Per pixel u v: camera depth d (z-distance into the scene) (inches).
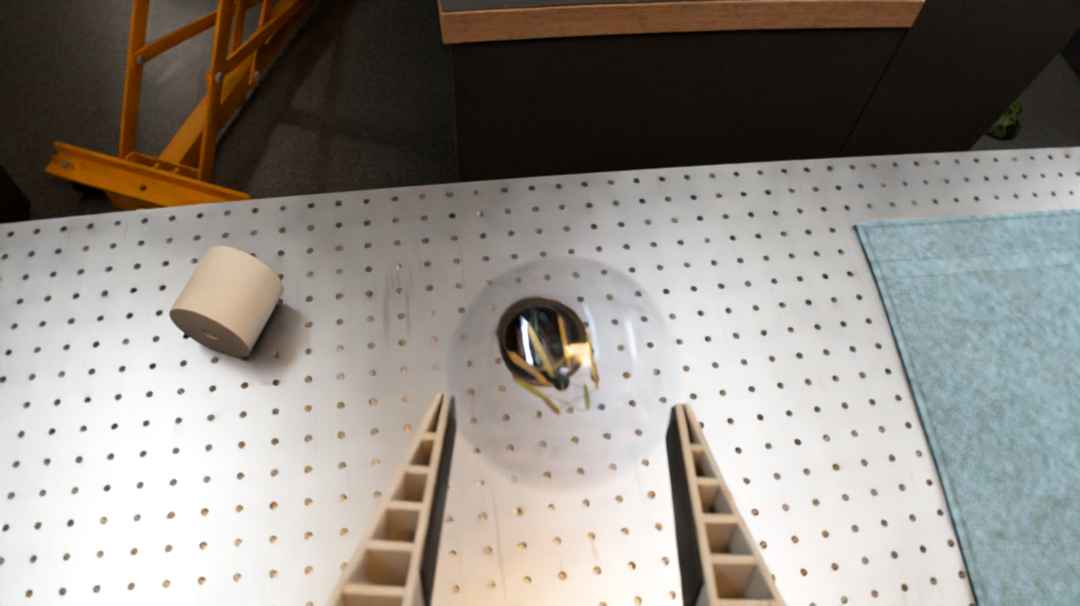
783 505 22.28
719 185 28.31
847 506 22.14
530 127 33.81
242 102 70.94
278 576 20.24
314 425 22.57
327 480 21.73
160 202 59.53
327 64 74.14
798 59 32.48
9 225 25.64
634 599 20.93
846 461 22.89
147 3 59.19
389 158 68.23
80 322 23.85
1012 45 33.32
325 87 72.47
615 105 33.40
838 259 26.87
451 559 20.79
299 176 66.63
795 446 23.07
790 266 26.58
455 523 21.31
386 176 67.14
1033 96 78.80
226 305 21.67
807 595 20.73
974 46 33.10
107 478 21.29
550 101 32.60
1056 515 22.05
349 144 68.85
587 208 27.37
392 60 74.87
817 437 23.26
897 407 23.93
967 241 27.49
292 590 20.08
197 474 21.55
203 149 60.26
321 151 68.25
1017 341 25.31
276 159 67.50
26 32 75.04
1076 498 22.37
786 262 26.66
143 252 25.37
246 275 22.26
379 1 79.55
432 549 6.50
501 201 27.32
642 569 20.92
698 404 23.64
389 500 6.57
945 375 24.45
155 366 23.50
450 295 25.17
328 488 21.61
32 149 66.80
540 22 28.65
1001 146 74.20
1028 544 21.54
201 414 22.51
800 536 21.61
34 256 25.04
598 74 31.64
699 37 30.63
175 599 19.71
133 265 25.08
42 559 19.94
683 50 31.14
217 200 59.92
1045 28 32.57
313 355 23.76
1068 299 26.40
